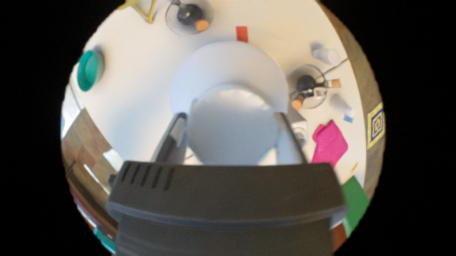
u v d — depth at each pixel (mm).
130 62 335
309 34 294
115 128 417
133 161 62
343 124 392
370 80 943
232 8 281
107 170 1480
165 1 266
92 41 287
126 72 346
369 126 1153
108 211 52
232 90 87
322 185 50
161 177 57
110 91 367
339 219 50
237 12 285
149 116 399
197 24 213
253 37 312
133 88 365
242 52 127
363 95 1028
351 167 465
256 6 275
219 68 120
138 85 362
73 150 1408
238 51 127
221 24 300
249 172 58
